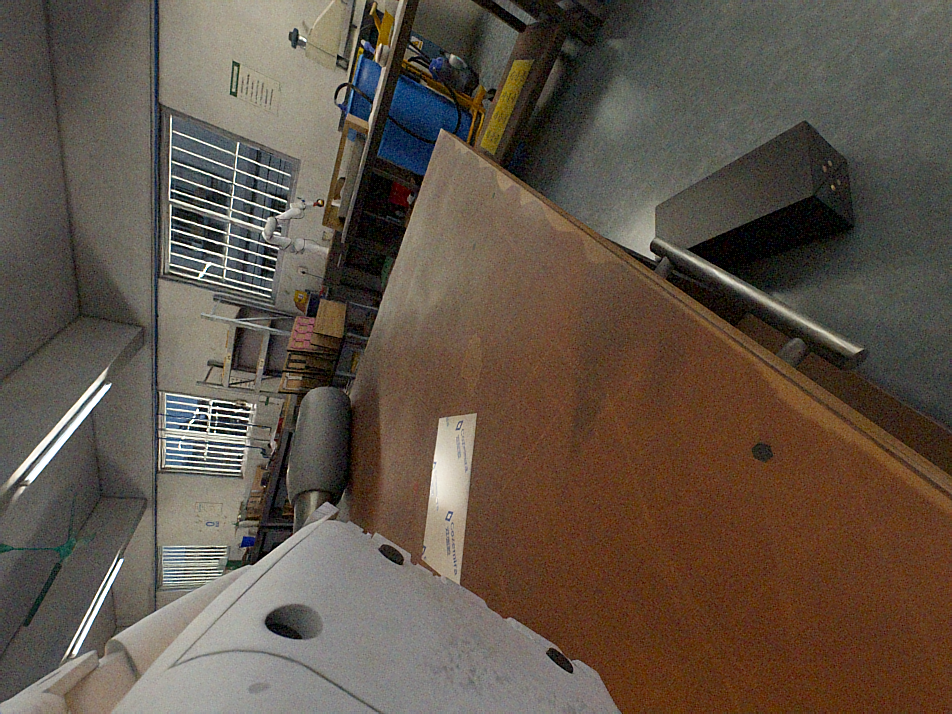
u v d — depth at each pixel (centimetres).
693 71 108.5
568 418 13.7
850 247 67.4
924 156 61.3
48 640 449.8
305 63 339.8
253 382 526.4
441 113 248.9
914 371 57.2
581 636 11.2
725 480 8.6
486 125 211.0
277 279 453.9
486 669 5.3
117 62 313.1
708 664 8.1
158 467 584.8
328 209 185.7
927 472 6.3
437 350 28.6
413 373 33.0
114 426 518.3
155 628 7.6
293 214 368.2
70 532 397.9
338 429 52.2
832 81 75.7
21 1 267.1
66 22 294.1
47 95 308.2
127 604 774.1
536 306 17.3
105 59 310.5
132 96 327.2
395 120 238.6
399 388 36.2
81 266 395.2
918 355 57.2
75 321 412.8
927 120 61.9
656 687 8.9
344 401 57.6
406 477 28.7
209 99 339.7
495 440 18.0
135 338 433.1
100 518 564.7
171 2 300.1
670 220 85.7
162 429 545.7
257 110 351.8
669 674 8.7
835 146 72.8
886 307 61.5
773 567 7.4
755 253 78.9
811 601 6.8
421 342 32.9
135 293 422.8
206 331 467.4
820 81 77.7
